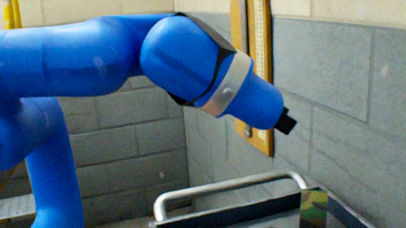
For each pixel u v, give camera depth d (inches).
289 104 39.87
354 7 27.56
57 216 21.57
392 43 24.45
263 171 49.15
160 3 78.64
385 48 25.19
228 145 60.80
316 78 34.22
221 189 33.67
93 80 14.50
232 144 58.93
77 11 73.65
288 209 32.83
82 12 74.03
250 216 31.81
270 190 47.92
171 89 15.13
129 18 17.06
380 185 27.83
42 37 14.57
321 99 33.99
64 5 72.48
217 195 71.25
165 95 84.68
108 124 82.13
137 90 82.29
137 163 86.89
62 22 73.29
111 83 14.83
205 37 14.67
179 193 32.75
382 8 24.76
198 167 81.82
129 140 84.71
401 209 25.84
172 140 88.17
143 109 83.84
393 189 26.47
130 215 89.94
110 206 87.59
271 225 30.92
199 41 14.41
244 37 45.09
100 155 83.42
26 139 16.47
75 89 14.88
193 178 87.90
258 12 41.33
